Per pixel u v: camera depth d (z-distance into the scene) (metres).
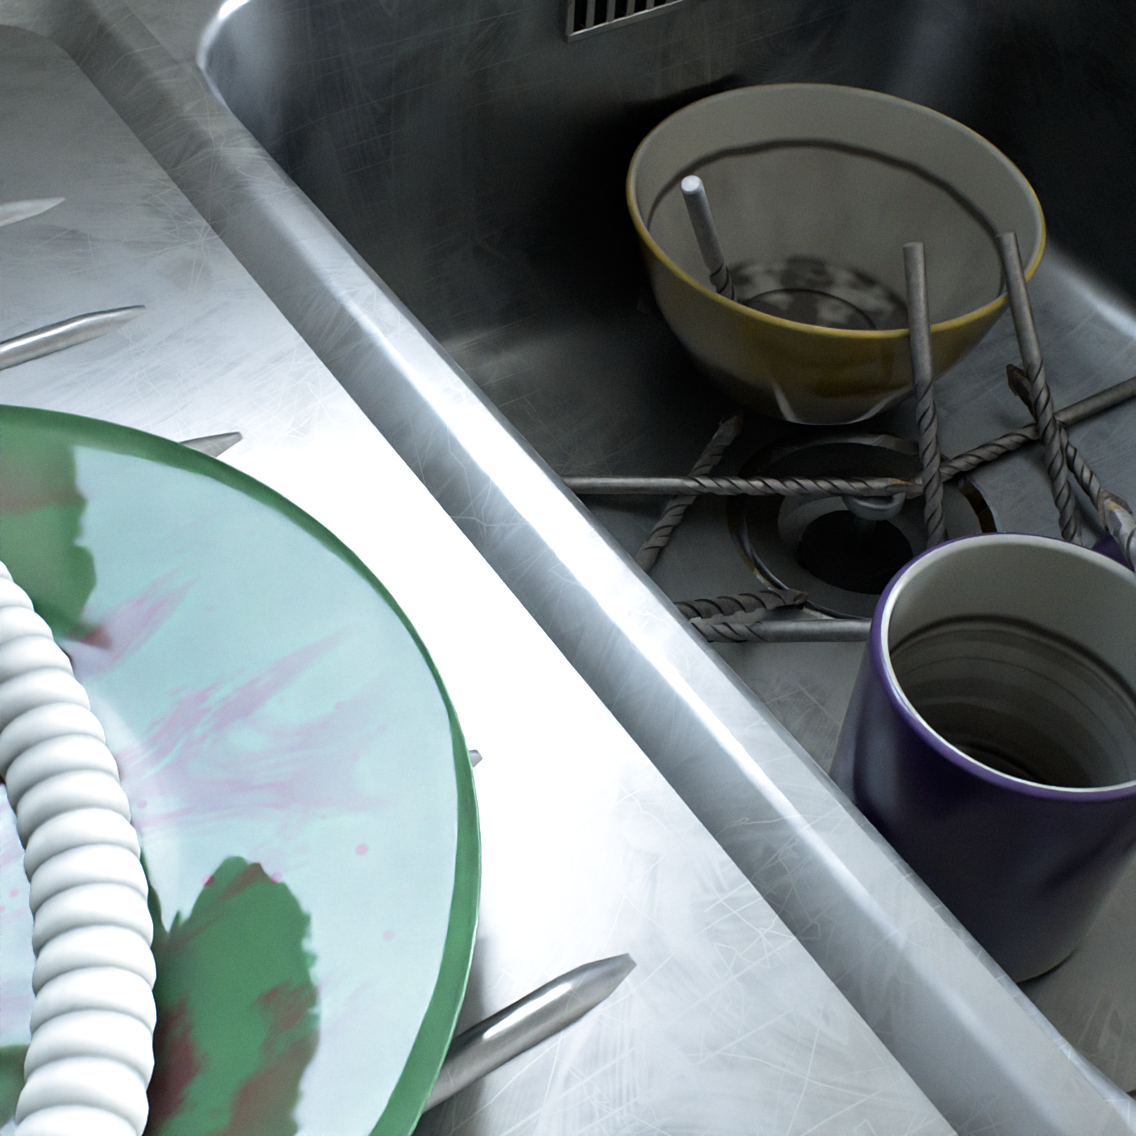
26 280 0.363
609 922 0.264
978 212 0.567
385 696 0.268
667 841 0.275
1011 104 0.630
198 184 0.386
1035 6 0.602
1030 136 0.631
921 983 0.253
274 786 0.261
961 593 0.421
